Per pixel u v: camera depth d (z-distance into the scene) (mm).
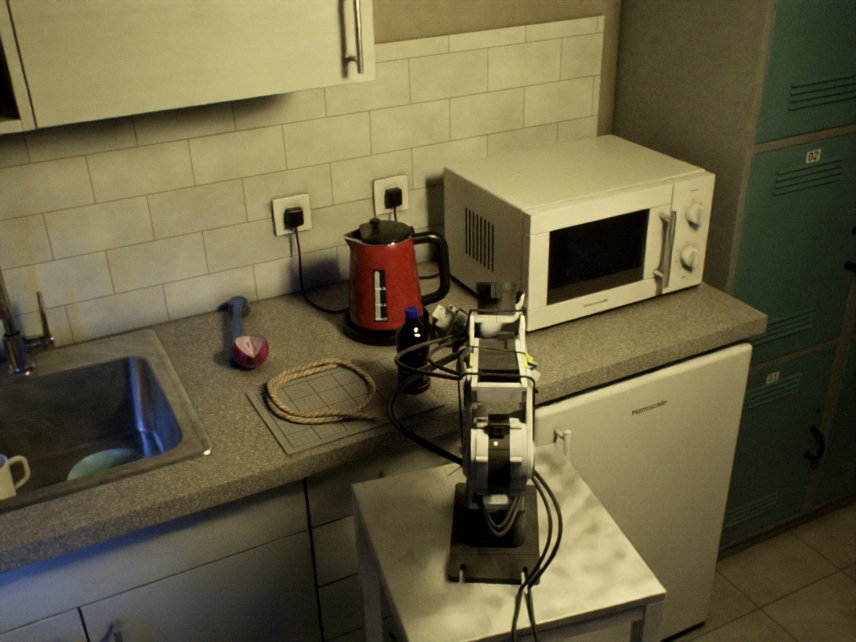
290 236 1987
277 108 1853
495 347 1229
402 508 1381
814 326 2242
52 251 1769
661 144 2117
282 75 1496
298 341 1840
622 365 1734
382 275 1758
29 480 1733
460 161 2104
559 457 1484
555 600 1202
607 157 1985
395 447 1561
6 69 1385
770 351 2204
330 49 1514
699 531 2086
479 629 1161
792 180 1983
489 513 1253
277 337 1859
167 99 1428
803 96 1890
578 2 2076
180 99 1437
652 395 1811
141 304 1897
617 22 2147
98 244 1804
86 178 1740
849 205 2108
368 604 1529
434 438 1647
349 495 1612
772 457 2399
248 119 1835
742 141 1887
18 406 1744
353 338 1832
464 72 2012
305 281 2051
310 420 1558
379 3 1864
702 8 1900
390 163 2024
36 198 1714
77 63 1348
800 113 1909
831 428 2469
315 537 1617
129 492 1416
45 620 1434
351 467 1587
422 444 1213
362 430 1542
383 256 1744
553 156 2005
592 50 2141
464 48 1988
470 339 1241
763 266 2060
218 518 1503
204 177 1844
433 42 1948
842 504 2687
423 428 1571
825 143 1982
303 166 1932
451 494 1408
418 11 1910
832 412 2439
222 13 1412
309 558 1632
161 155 1786
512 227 1767
